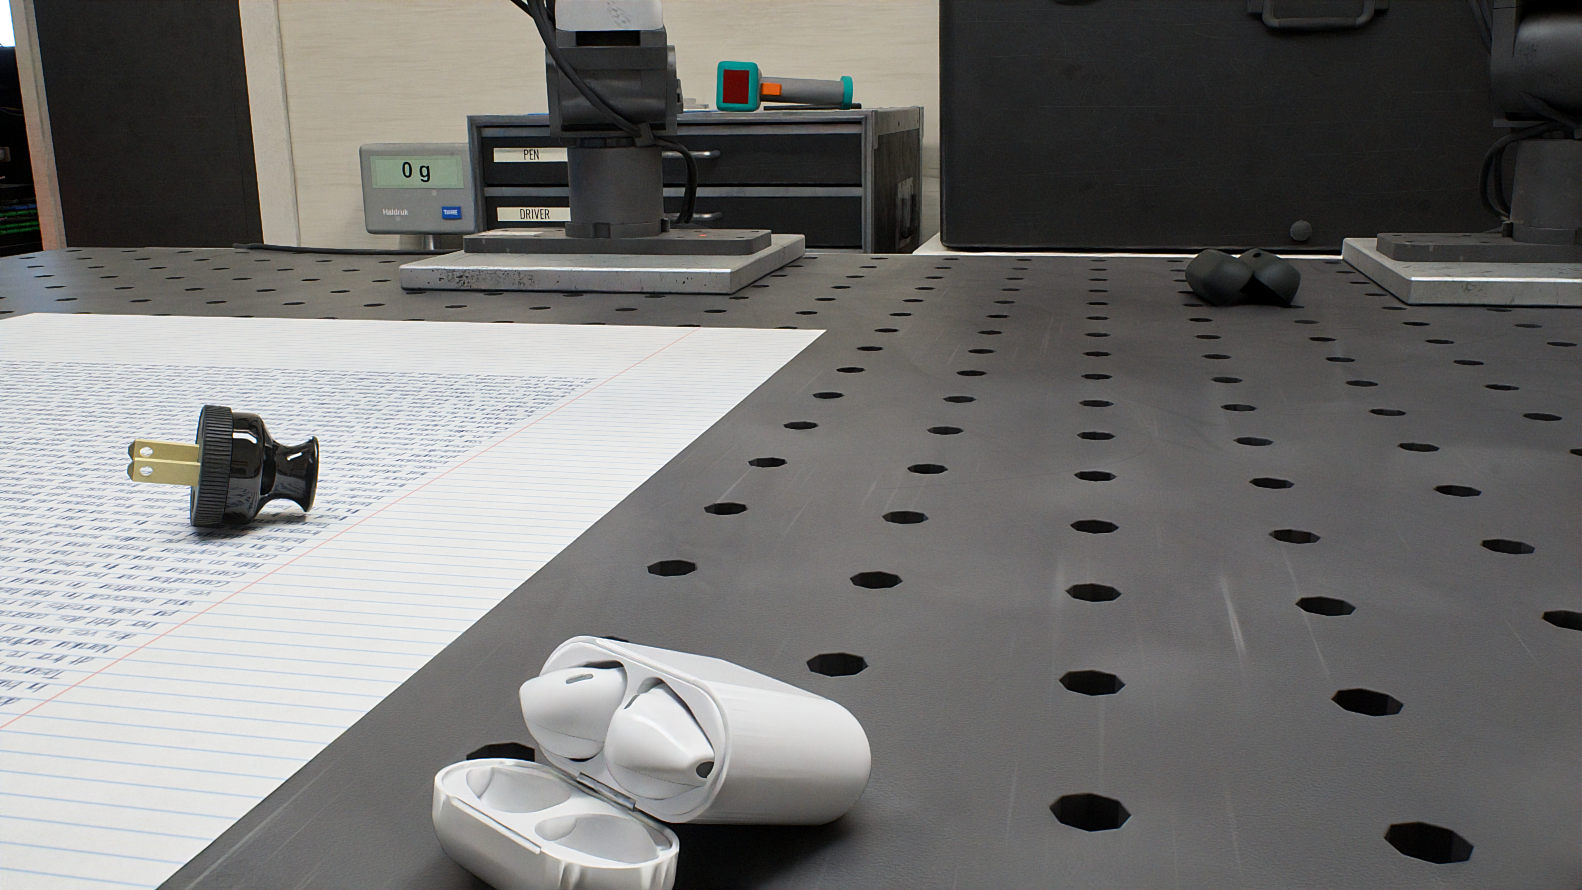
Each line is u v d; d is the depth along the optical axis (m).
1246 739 0.250
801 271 0.931
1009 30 1.534
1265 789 0.232
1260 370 0.579
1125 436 0.471
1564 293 0.727
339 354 0.646
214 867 0.213
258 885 0.208
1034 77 1.540
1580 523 0.370
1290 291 0.745
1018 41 1.535
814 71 2.300
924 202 2.311
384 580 0.339
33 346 0.681
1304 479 0.416
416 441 0.478
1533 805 0.225
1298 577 0.332
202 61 3.767
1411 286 0.741
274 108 2.516
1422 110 1.462
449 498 0.408
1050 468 0.432
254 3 2.477
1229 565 0.342
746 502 0.401
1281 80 1.485
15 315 0.786
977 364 0.601
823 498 0.404
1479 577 0.331
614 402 0.535
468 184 2.360
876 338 0.669
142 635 0.306
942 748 0.248
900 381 0.568
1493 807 0.225
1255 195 1.519
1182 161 1.528
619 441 0.474
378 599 0.326
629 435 0.482
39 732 0.259
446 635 0.303
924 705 0.266
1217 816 0.223
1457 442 0.457
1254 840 0.216
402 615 0.316
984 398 0.534
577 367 0.606
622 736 0.195
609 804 0.207
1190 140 1.520
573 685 0.207
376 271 0.967
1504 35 0.775
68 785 0.239
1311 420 0.490
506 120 1.871
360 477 0.433
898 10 2.248
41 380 0.595
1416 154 1.474
